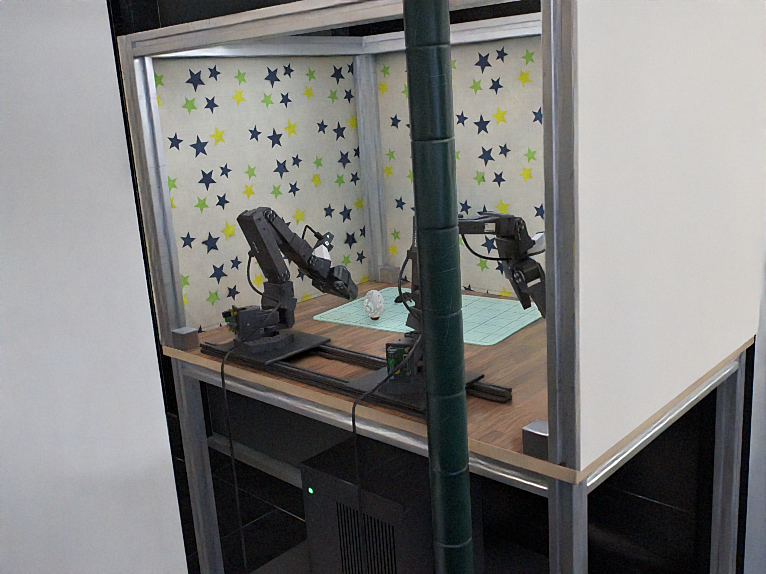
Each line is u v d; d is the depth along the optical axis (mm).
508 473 1057
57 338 491
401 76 1849
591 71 865
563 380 955
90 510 521
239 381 1442
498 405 1173
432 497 495
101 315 510
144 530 553
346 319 1672
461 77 1734
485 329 1538
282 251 1481
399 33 1774
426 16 417
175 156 1561
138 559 552
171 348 1565
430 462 489
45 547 501
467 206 1802
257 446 2966
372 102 1909
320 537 1727
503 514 2013
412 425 1141
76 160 486
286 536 2389
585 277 909
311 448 2727
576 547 1008
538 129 1632
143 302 531
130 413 534
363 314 1701
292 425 2776
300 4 1106
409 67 429
